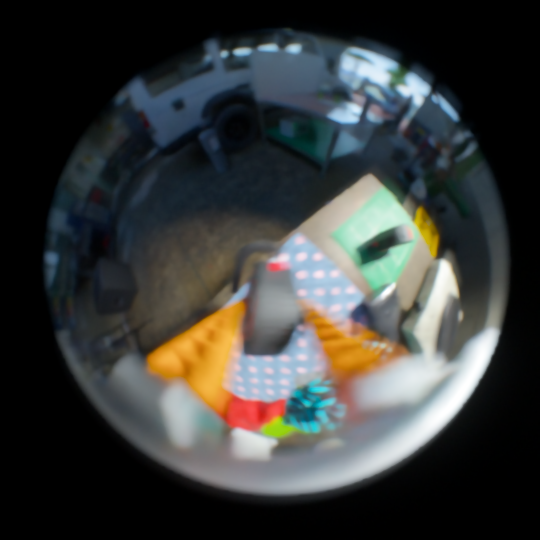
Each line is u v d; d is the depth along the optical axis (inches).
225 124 37.42
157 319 41.34
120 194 66.04
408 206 13.37
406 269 7.89
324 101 27.31
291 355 7.10
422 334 4.71
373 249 8.23
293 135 45.26
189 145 65.47
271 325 2.61
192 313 41.84
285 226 46.66
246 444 3.83
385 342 6.05
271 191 49.92
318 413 4.20
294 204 48.32
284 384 6.63
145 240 49.33
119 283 32.91
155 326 40.66
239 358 7.13
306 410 4.93
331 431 4.98
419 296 6.84
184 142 31.98
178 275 44.80
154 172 62.63
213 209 49.54
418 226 12.52
